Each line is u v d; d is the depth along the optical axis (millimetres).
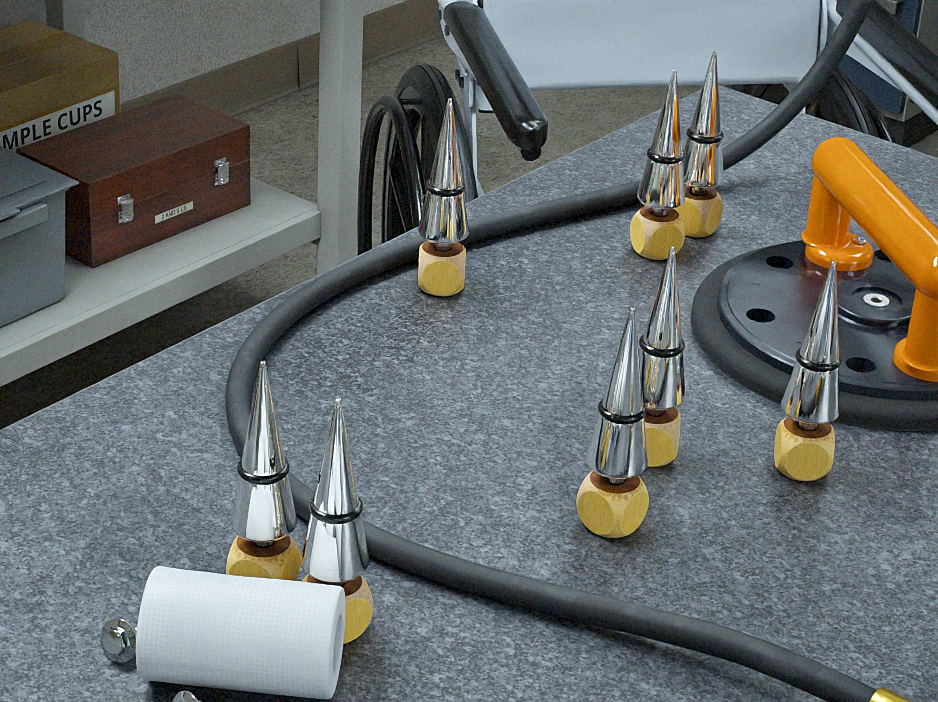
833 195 1040
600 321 1038
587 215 1151
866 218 997
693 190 1126
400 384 971
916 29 3522
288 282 3101
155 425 927
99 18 3323
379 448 919
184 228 2809
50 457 898
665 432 905
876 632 815
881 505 899
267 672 738
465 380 978
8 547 836
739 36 2384
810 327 883
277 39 3701
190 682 749
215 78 3599
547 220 1132
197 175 2789
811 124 1289
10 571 821
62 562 829
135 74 3438
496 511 879
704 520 881
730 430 949
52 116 2911
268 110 3698
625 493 854
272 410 774
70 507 864
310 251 3199
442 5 2347
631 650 797
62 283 2599
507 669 782
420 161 2302
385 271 1076
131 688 760
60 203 2537
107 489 878
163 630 738
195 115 2854
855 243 1080
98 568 826
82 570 825
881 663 797
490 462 914
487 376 982
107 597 809
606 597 805
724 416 961
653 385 894
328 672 736
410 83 2450
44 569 824
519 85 2036
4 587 812
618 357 829
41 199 2499
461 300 1051
